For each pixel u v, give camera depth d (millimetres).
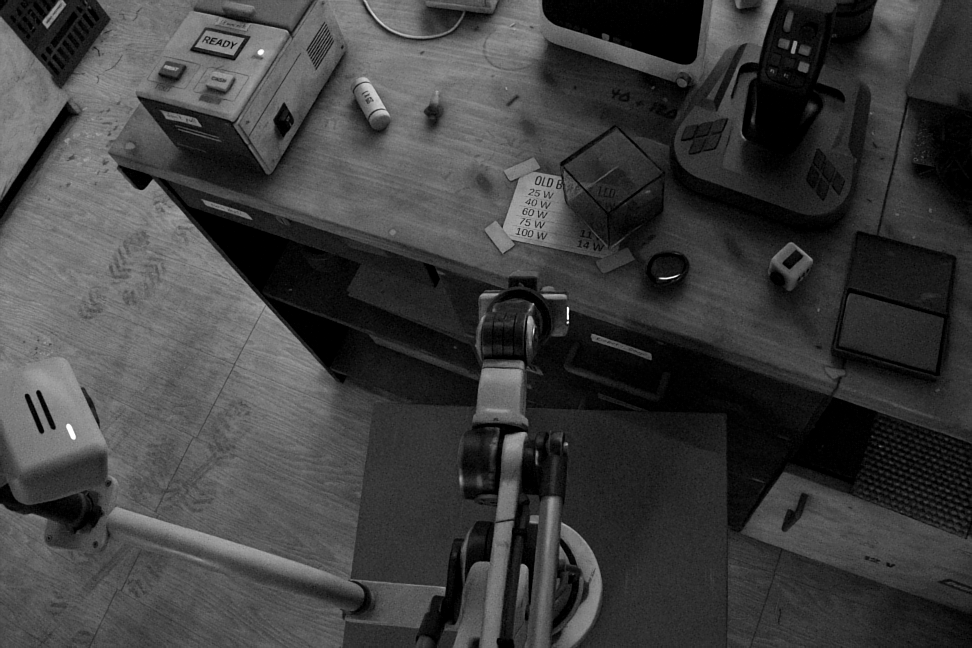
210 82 926
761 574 1643
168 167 1059
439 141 1009
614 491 907
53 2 2375
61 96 2317
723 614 838
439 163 996
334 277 1493
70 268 2201
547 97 1012
